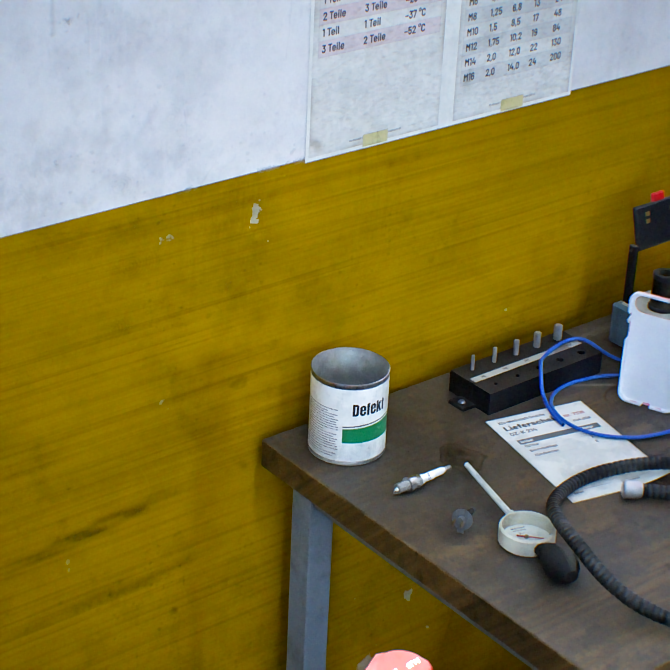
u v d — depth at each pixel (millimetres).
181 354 2247
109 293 2140
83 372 2161
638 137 2635
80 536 2259
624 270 2735
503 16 2368
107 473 2247
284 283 2309
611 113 2578
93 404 2190
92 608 2319
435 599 2757
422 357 2527
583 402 2480
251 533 2449
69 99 2001
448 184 2426
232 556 2443
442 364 2559
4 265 2032
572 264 2653
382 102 2293
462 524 2167
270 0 2122
